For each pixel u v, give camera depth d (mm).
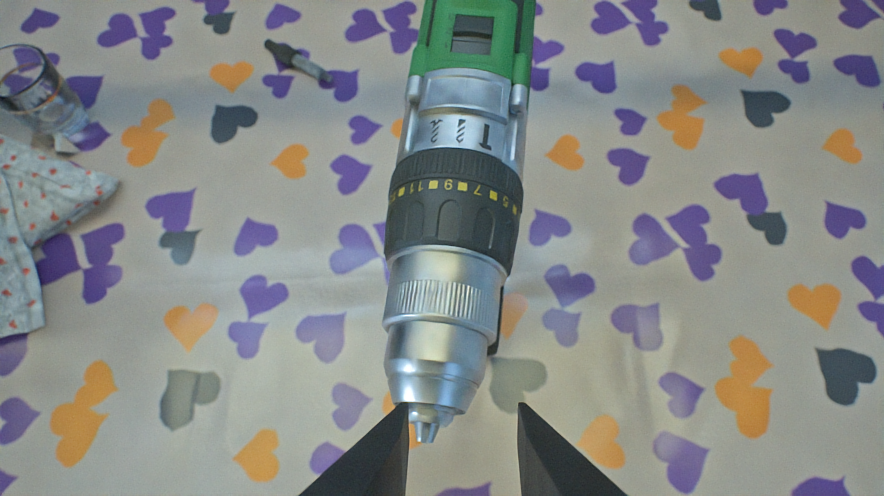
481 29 247
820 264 446
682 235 455
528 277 445
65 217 452
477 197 219
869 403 403
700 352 417
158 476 390
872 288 435
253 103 517
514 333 427
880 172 478
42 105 455
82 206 458
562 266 448
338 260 453
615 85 519
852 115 502
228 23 556
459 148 227
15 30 559
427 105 236
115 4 571
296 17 559
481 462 391
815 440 393
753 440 394
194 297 441
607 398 406
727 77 521
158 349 423
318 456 394
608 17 552
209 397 411
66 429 404
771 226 458
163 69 536
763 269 445
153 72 535
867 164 482
